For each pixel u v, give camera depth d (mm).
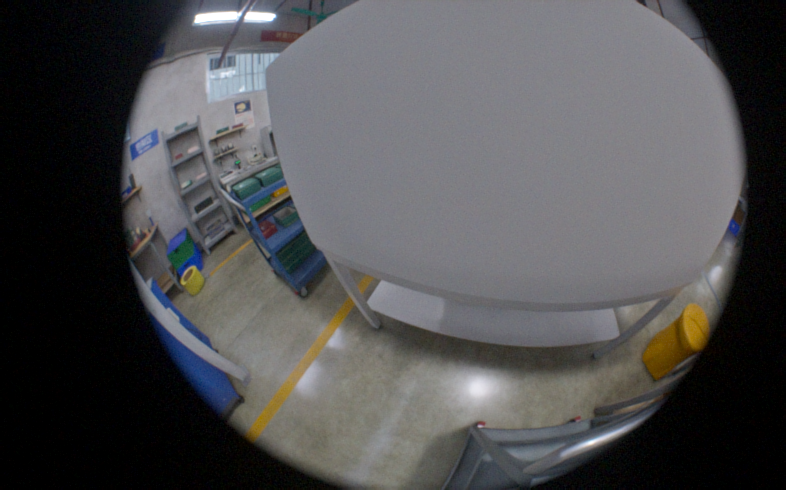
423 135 238
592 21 97
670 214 134
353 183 322
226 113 1373
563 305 304
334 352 669
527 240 257
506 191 235
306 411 265
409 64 199
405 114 233
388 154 269
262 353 475
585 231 216
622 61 103
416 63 196
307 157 341
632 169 152
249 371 302
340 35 200
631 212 173
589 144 169
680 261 132
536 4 116
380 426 309
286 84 274
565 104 162
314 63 234
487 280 324
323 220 425
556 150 189
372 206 331
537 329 606
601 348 437
